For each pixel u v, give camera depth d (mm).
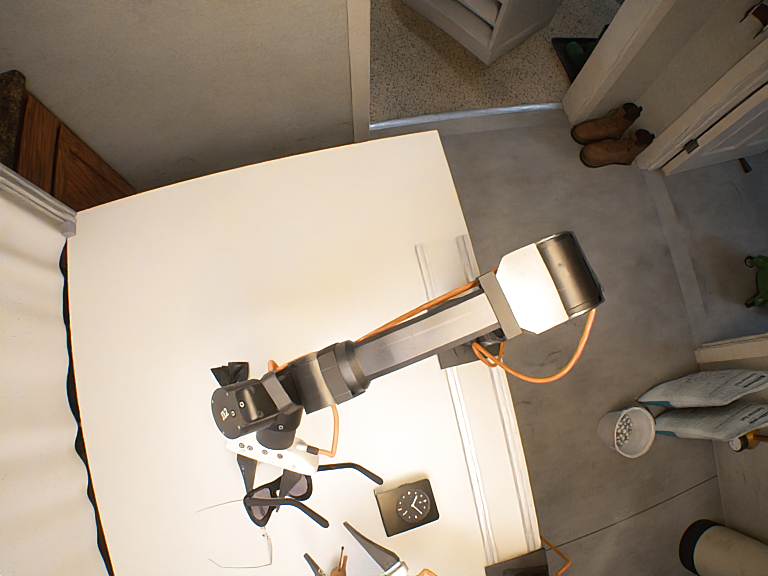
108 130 1291
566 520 1534
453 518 760
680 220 1836
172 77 1154
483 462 785
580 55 1922
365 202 890
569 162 1873
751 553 1202
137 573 708
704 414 1331
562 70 1996
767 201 1894
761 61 1064
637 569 1480
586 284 386
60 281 821
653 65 1488
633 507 1544
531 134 1897
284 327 830
